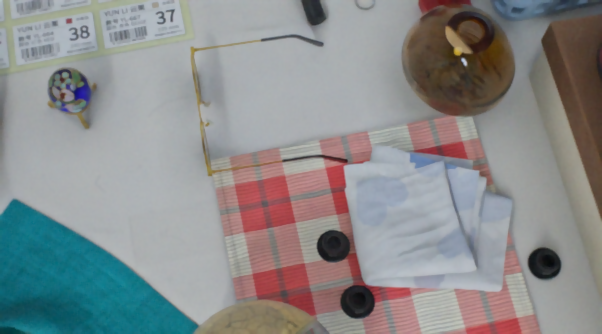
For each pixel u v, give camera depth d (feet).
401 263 2.333
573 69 2.327
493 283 2.374
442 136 2.572
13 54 2.671
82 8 2.738
